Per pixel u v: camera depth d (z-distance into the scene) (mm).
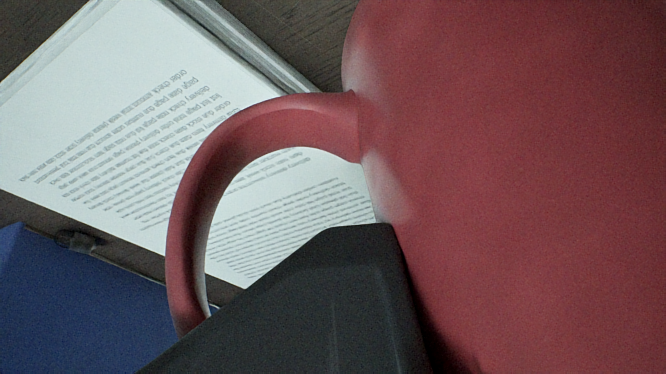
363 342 71
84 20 220
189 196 100
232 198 335
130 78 243
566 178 63
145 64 235
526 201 65
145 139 285
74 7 240
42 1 238
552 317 57
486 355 63
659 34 69
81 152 299
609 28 71
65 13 243
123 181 325
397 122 92
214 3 231
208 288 555
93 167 312
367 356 70
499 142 71
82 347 456
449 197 75
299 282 80
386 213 94
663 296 51
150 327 517
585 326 54
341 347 71
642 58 67
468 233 70
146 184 326
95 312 474
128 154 298
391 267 81
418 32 93
